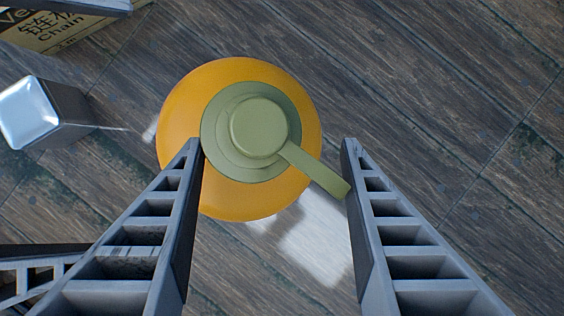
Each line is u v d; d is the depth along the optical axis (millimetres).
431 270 115
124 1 146
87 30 610
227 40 624
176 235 115
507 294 630
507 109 621
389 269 114
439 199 627
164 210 129
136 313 106
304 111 188
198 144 149
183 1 623
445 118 623
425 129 624
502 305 97
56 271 140
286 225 632
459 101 622
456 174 625
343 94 624
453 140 624
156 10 624
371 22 620
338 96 624
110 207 635
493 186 625
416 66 621
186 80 185
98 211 635
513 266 628
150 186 130
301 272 634
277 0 621
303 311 636
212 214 189
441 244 112
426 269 114
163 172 135
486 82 620
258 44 623
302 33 622
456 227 628
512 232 627
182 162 144
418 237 121
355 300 634
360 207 125
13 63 630
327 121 626
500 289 630
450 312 109
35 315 92
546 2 615
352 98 624
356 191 131
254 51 624
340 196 131
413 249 111
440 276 115
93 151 632
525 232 627
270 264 634
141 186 633
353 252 131
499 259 628
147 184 633
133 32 626
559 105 619
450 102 622
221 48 624
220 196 179
